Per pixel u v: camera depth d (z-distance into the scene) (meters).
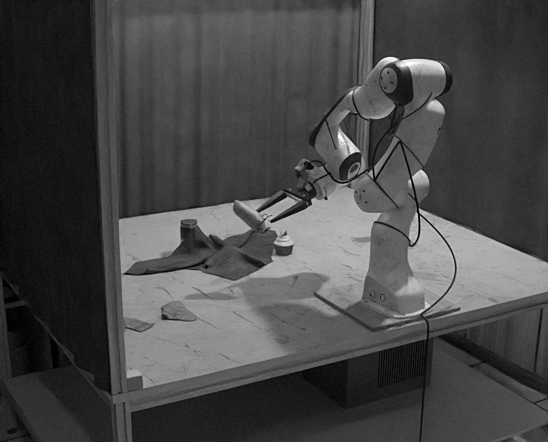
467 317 2.803
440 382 3.505
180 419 3.171
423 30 3.600
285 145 3.834
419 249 3.305
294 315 2.720
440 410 3.302
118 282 2.144
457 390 3.449
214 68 3.551
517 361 3.999
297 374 3.527
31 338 3.821
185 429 3.110
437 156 3.649
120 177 3.484
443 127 3.593
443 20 3.483
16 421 3.452
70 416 3.150
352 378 3.256
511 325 3.994
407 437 3.120
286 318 2.698
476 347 4.262
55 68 2.173
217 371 2.369
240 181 3.758
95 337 2.205
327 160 2.853
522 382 4.037
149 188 3.556
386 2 3.759
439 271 3.105
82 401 3.253
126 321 2.623
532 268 3.164
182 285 2.905
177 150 3.569
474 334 4.198
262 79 3.684
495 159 3.370
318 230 3.464
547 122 3.139
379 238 2.721
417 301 2.723
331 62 3.825
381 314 2.719
